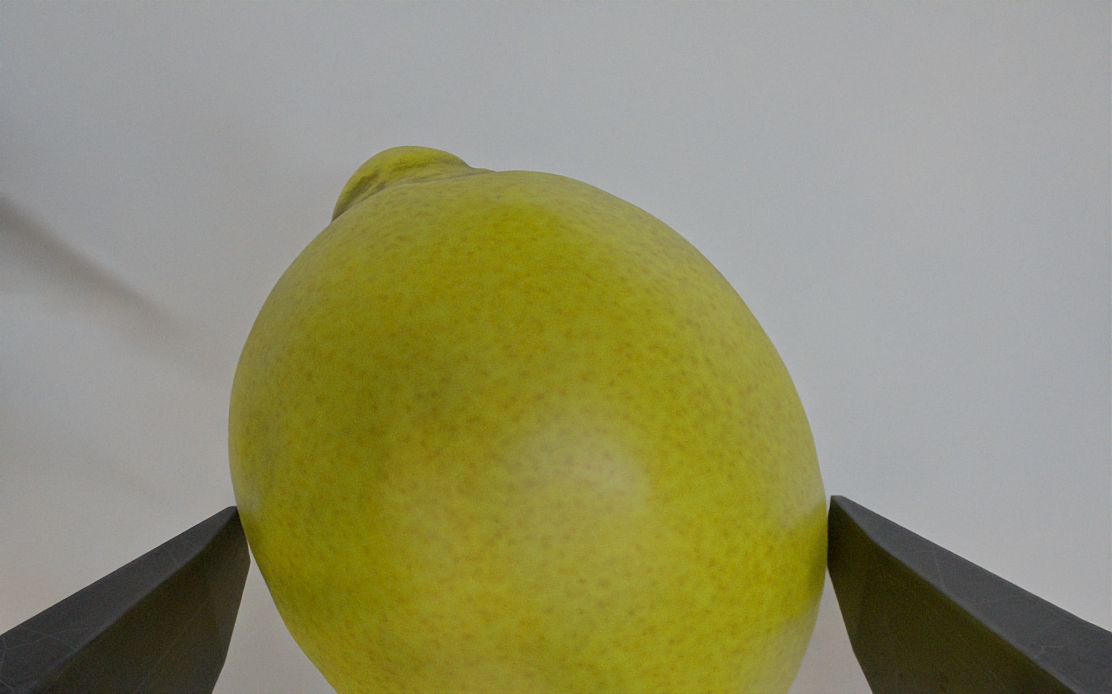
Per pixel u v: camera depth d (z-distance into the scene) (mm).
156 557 107
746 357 108
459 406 93
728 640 100
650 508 94
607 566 94
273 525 105
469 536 92
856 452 164
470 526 92
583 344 96
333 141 159
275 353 105
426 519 93
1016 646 84
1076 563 166
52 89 158
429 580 94
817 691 168
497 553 93
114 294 162
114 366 163
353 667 105
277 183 160
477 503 92
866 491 165
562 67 158
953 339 162
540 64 158
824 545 117
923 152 159
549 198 109
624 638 95
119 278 161
